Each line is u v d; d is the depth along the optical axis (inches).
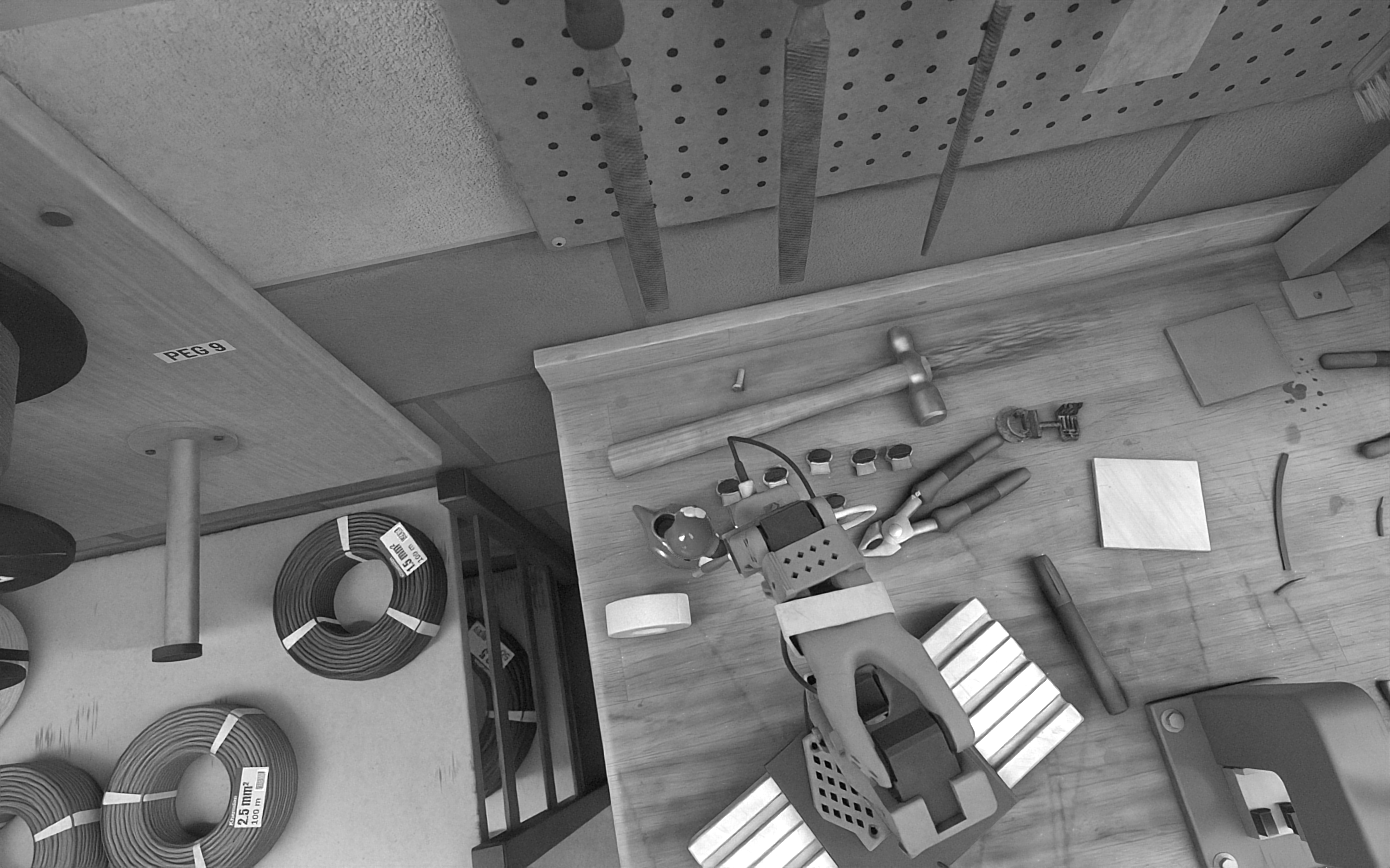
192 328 21.09
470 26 14.62
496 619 39.69
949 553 27.34
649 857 24.86
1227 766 24.35
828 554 17.27
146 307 19.85
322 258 21.00
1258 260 30.19
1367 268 29.88
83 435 25.38
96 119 15.60
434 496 38.83
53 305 16.72
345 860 33.94
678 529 24.79
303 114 16.49
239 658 36.84
